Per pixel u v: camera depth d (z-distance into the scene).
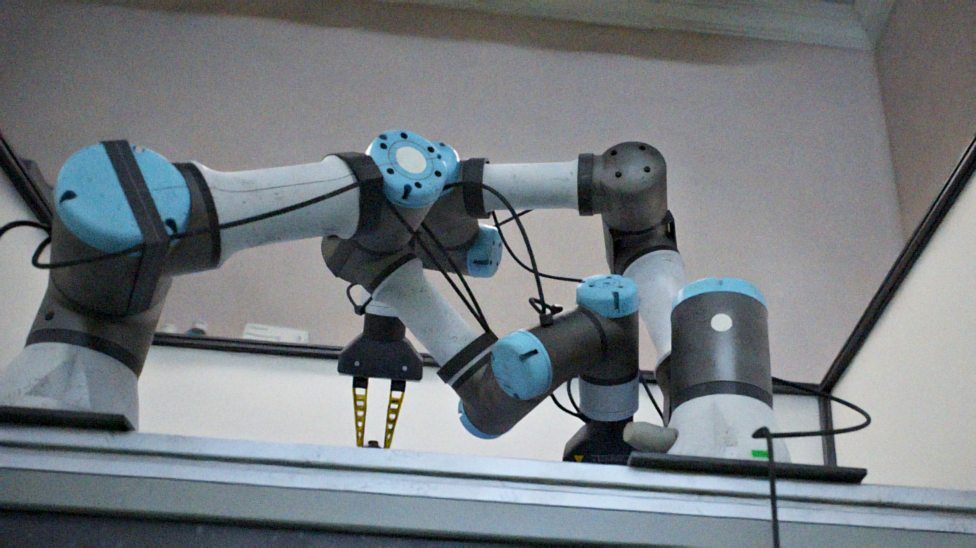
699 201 2.789
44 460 0.653
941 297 1.305
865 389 1.583
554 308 0.898
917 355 1.374
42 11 2.921
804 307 2.630
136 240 0.667
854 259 2.735
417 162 0.835
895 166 2.911
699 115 2.968
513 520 0.651
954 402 1.239
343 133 2.789
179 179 0.701
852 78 3.123
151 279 0.716
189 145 2.710
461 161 0.983
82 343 0.740
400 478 0.679
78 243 0.670
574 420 1.716
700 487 0.690
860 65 3.159
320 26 3.006
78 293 0.724
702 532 0.660
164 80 2.826
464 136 2.829
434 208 0.986
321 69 2.911
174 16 2.965
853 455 1.618
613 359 0.903
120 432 0.669
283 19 3.005
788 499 0.699
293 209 0.739
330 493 0.648
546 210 2.716
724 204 2.793
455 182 0.880
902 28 2.944
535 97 2.939
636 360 0.923
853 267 2.719
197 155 2.695
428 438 1.671
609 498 0.679
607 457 0.967
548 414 1.717
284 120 2.793
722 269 2.670
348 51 2.962
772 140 2.944
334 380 1.711
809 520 0.685
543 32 3.091
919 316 1.377
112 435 0.667
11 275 1.340
